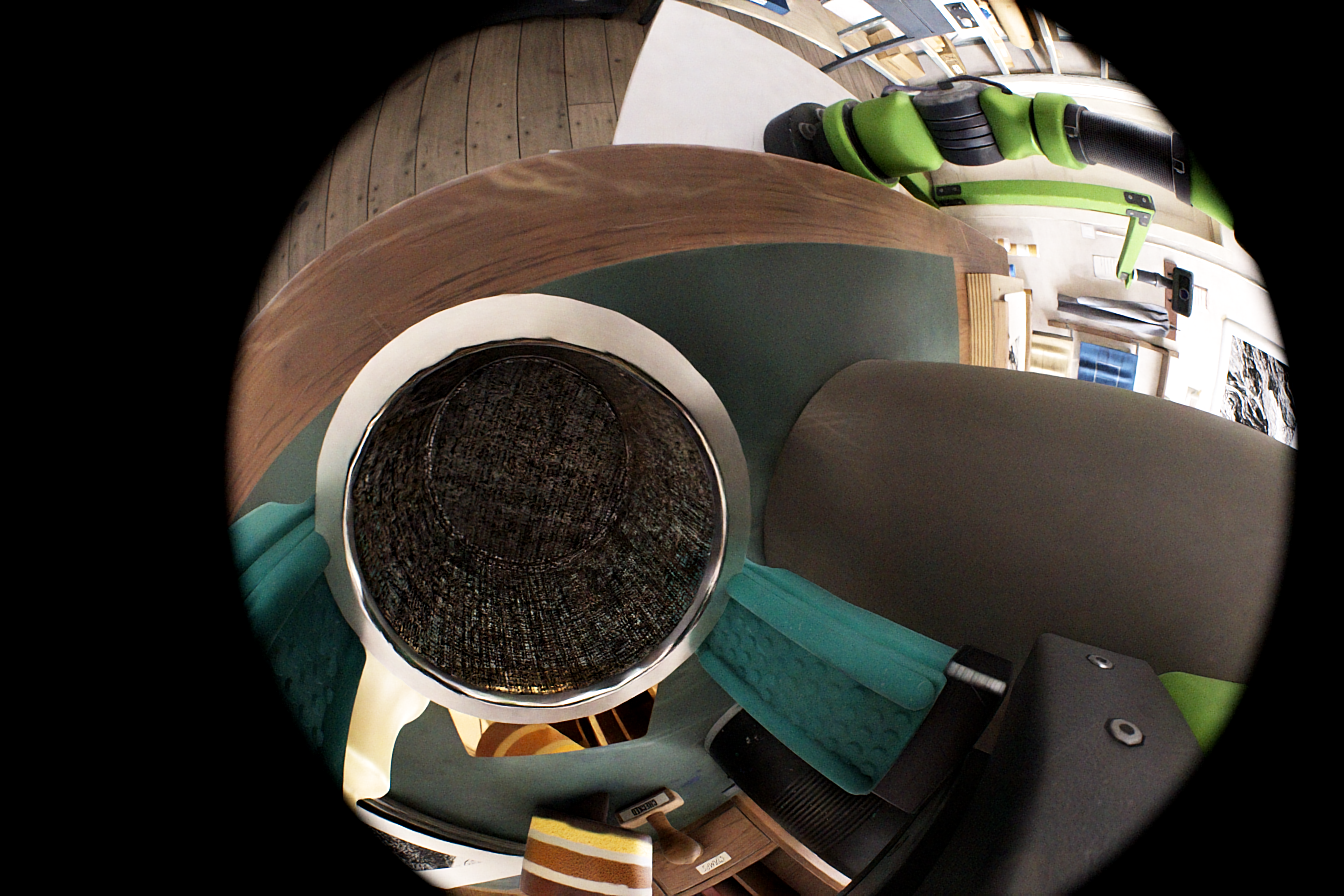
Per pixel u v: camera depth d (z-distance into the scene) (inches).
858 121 7.57
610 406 3.67
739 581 2.50
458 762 2.52
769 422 5.62
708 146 3.29
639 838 3.80
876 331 7.01
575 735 3.98
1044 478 2.60
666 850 4.56
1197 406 25.63
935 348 9.50
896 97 5.97
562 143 16.99
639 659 2.39
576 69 11.81
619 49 12.43
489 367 2.58
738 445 2.26
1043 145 3.75
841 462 4.77
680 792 7.64
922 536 3.45
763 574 2.61
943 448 3.69
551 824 3.08
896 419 4.45
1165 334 27.26
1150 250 22.12
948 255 9.09
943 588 3.07
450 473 2.52
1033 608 2.20
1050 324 54.45
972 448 3.41
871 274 6.39
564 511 3.58
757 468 5.73
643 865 3.11
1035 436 2.92
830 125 8.09
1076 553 2.04
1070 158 3.37
